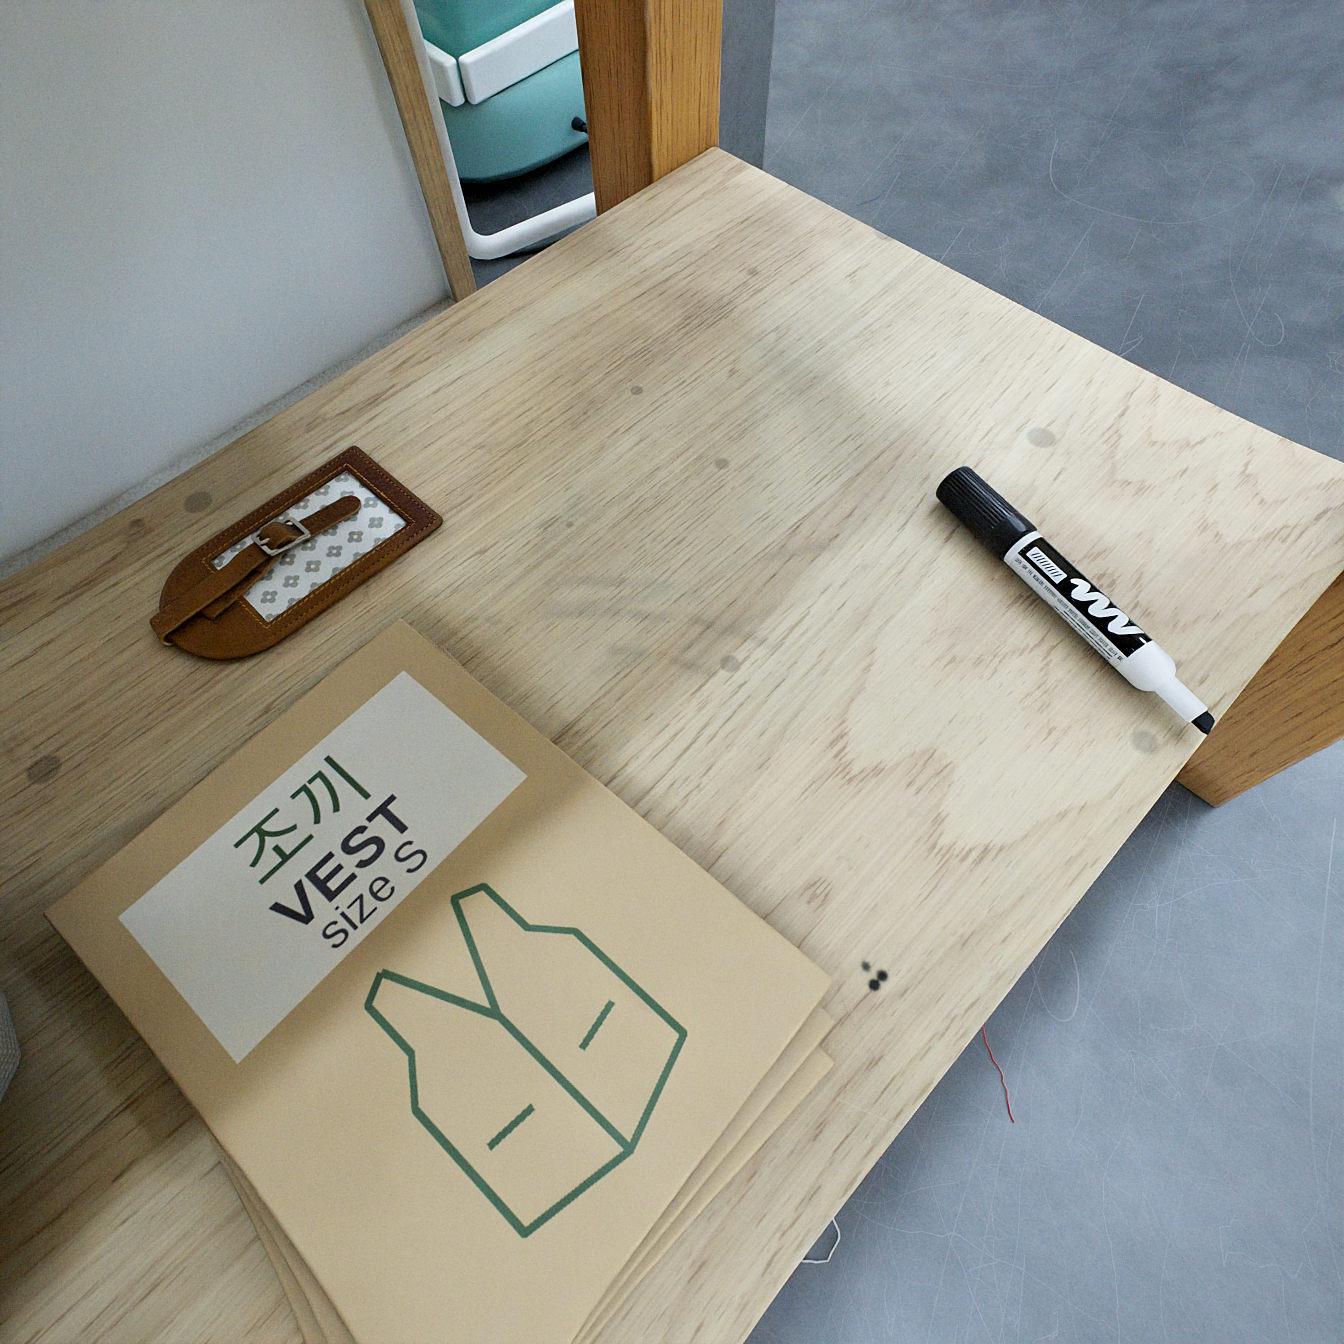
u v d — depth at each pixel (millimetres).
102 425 490
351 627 362
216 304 492
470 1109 258
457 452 409
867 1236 416
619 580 369
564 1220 243
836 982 286
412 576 374
